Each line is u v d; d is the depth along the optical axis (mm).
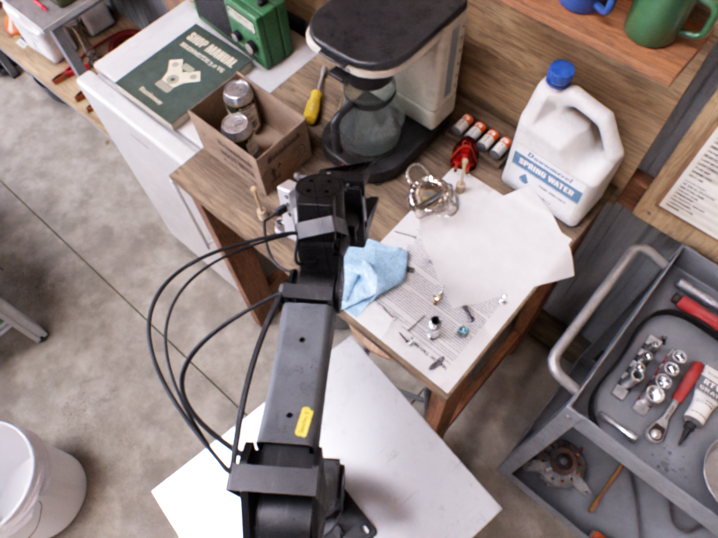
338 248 756
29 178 2442
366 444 1003
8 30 2413
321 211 695
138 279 2202
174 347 2070
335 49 1000
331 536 929
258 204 1194
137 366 2041
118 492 1847
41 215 2353
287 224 869
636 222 1362
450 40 1083
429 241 1200
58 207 2368
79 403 1986
